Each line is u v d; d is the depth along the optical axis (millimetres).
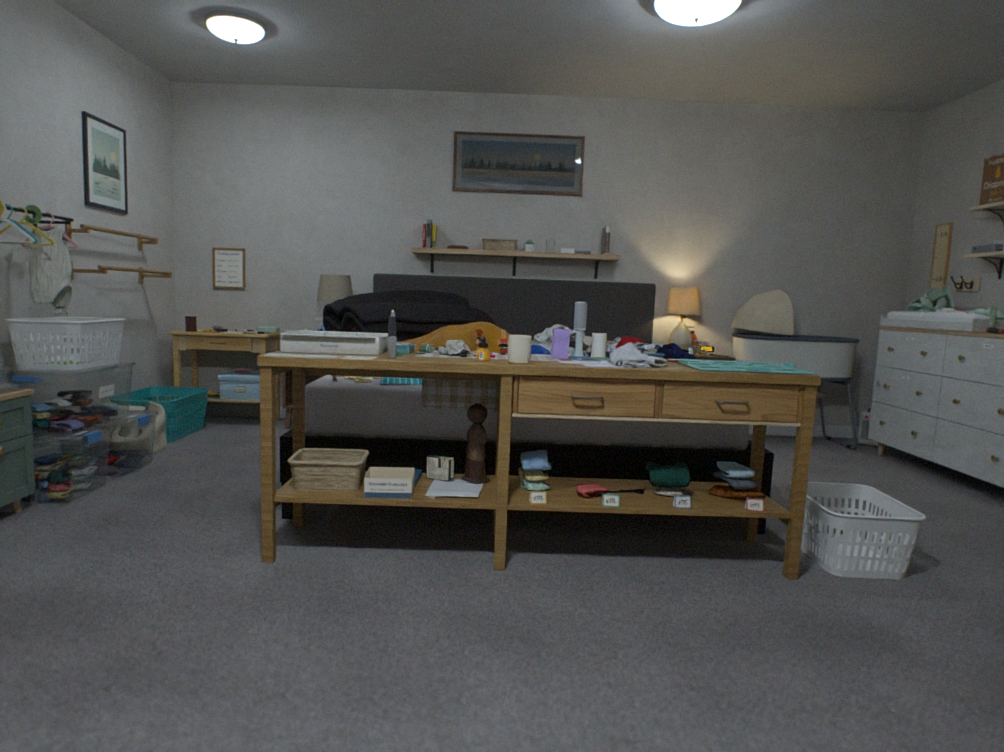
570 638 1837
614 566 2356
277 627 1837
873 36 3415
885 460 4215
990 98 4037
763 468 2702
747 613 2025
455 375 2595
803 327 4842
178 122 4631
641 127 4656
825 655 1790
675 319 4829
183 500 2911
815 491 2696
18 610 1870
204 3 3318
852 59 3740
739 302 4816
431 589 2116
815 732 1458
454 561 2349
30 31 3180
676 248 4764
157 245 4500
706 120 4653
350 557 2350
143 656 1664
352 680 1598
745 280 4796
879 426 4254
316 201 4706
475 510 2927
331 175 4684
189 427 4218
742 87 4298
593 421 2732
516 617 1949
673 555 2479
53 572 2129
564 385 2209
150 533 2504
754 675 1681
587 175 4696
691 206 4727
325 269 4767
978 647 1857
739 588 2205
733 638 1868
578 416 2227
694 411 2223
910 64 3774
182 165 4668
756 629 1925
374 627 1859
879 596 2176
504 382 2199
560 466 2695
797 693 1607
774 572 2350
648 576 2278
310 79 4458
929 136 4606
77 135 3581
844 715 1523
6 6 3014
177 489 3068
